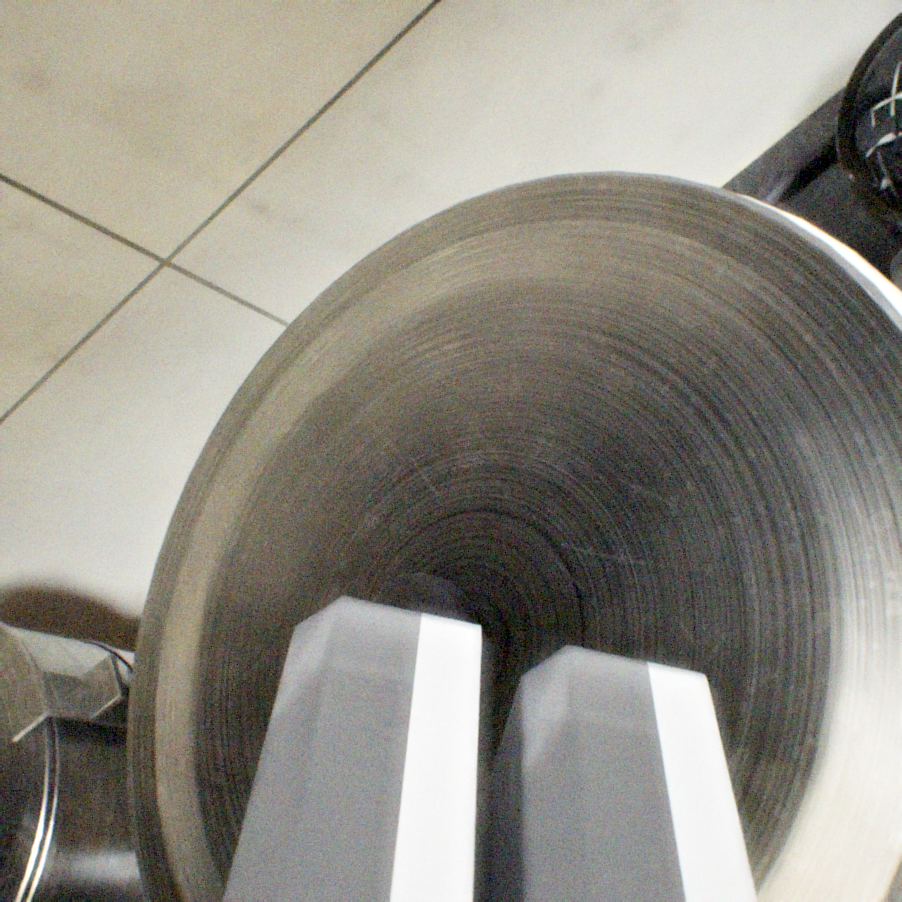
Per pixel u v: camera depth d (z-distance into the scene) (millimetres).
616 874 54
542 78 464
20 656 461
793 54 499
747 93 506
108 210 442
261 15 405
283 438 385
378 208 484
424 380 359
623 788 59
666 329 320
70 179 426
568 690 65
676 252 328
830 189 509
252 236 473
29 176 420
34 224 435
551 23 447
